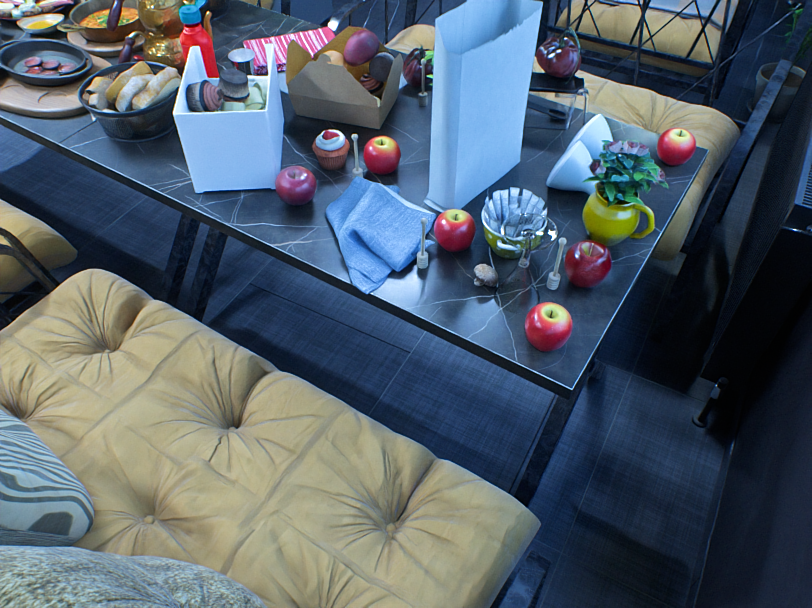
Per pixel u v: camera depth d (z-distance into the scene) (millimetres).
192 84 1326
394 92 1537
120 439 1268
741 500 1453
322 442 1265
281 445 1273
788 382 1459
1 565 700
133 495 1225
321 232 1287
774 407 1493
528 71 1271
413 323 1169
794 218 1406
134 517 1208
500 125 1284
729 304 1832
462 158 1238
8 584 671
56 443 1278
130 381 1375
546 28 2532
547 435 1588
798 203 1385
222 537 1149
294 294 2190
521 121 1354
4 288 1661
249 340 2060
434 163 1264
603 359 2019
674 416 1887
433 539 1165
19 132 1545
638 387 1952
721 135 1967
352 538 1172
